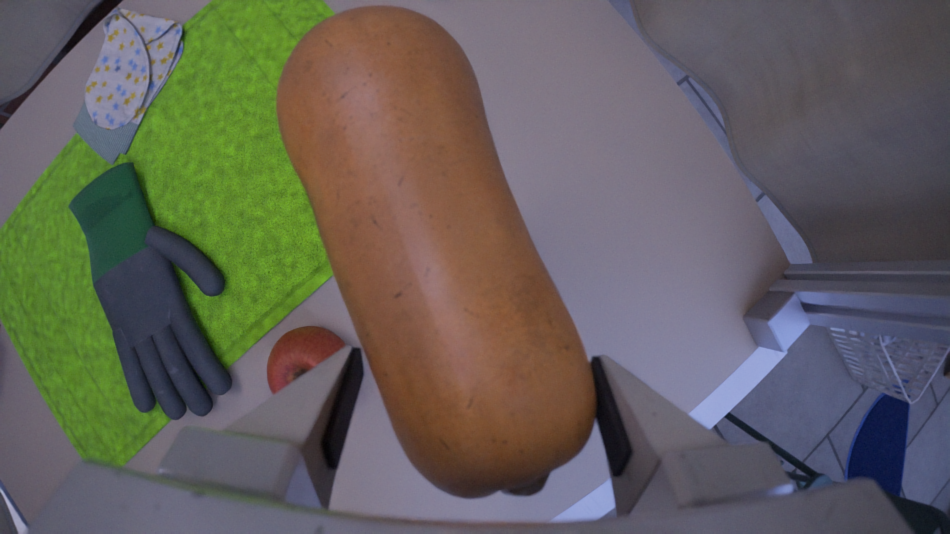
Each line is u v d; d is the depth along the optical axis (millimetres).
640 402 79
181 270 312
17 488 308
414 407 79
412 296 80
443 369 76
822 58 201
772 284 323
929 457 1144
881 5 148
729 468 56
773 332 289
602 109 323
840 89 195
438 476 80
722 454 58
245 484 52
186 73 313
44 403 311
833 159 231
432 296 79
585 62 323
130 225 293
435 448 77
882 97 169
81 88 314
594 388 88
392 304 81
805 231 315
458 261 80
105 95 302
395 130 86
